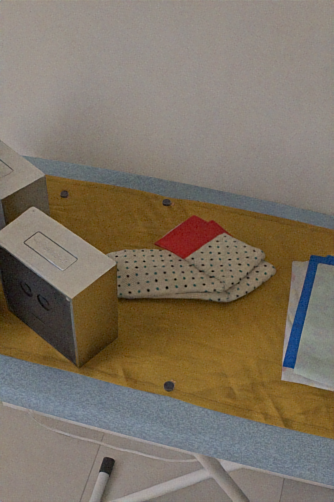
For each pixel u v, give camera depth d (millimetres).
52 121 843
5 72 796
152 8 660
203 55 691
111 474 1472
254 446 544
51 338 600
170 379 586
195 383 583
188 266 653
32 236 552
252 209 717
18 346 614
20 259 537
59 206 728
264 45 654
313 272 651
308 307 620
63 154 888
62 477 1471
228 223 703
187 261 656
